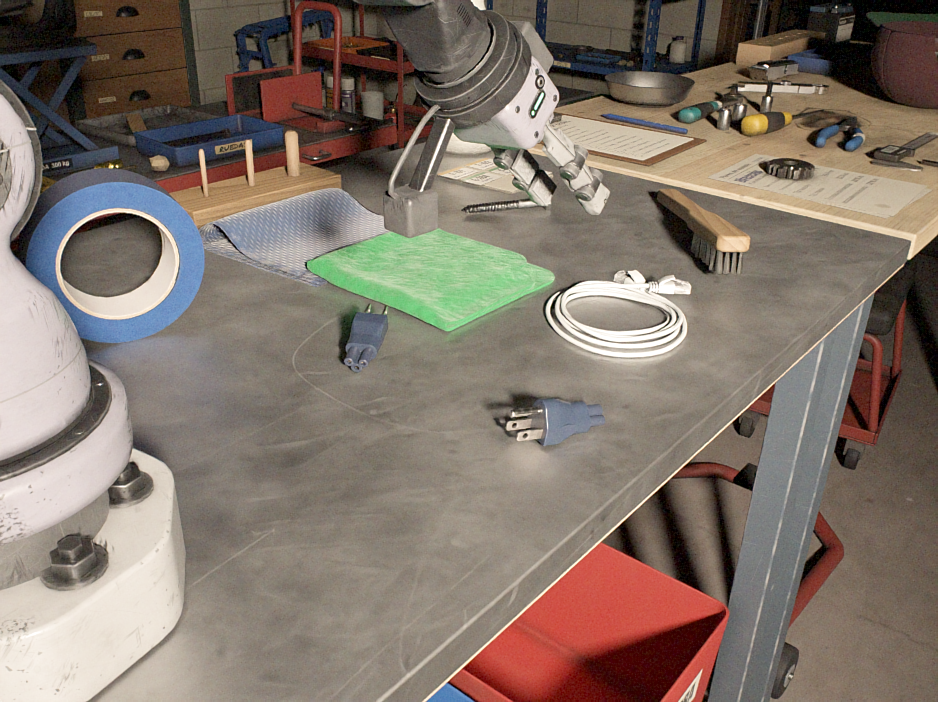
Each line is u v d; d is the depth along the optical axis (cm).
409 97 522.0
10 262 31.0
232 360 61.2
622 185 100.8
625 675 120.8
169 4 372.1
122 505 38.9
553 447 52.4
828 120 133.5
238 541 44.2
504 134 51.6
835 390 102.4
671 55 394.4
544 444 52.0
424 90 50.2
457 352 63.1
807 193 99.4
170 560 37.8
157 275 65.5
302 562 43.0
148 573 36.2
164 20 372.6
